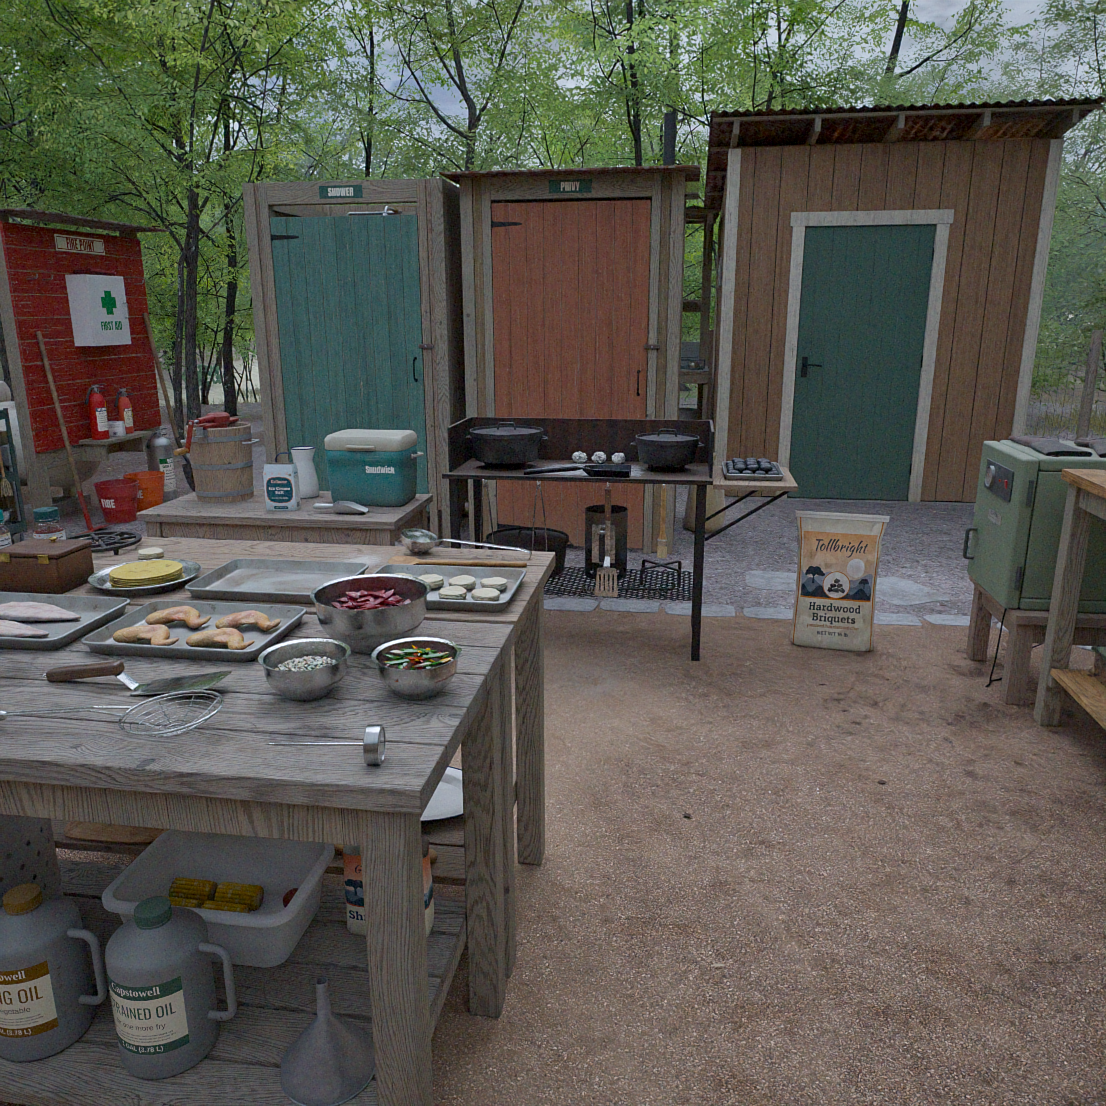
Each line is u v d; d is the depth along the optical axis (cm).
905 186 625.8
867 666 366.4
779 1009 186.9
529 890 225.5
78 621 171.8
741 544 558.5
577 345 511.9
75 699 137.5
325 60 1007.0
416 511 397.3
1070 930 210.3
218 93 910.4
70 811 124.0
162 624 167.7
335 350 534.3
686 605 441.1
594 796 269.1
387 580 167.0
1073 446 333.7
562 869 233.9
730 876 230.8
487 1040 179.2
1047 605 321.1
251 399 2372.2
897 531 589.8
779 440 682.4
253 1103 137.1
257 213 521.1
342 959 167.5
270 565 205.2
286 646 142.4
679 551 542.7
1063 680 297.3
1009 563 319.9
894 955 202.4
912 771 283.0
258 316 536.1
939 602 446.5
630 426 397.7
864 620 378.0
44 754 120.4
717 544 558.7
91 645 153.9
